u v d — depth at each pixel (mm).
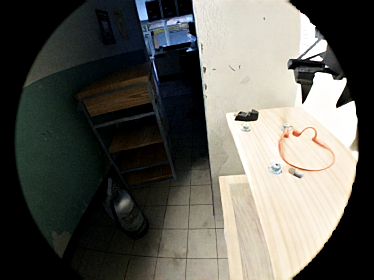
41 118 895
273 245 211
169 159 1331
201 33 477
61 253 869
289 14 411
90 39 1399
